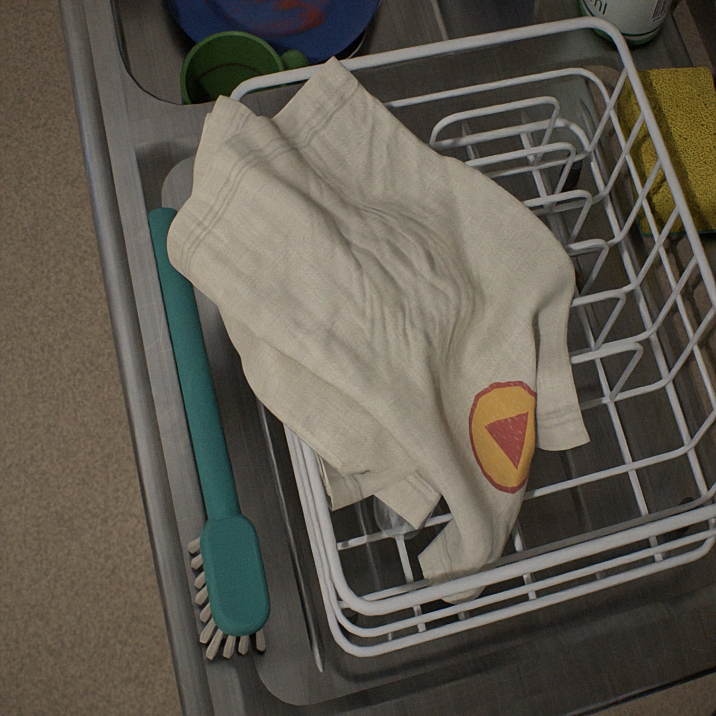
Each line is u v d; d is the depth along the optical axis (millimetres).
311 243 752
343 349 729
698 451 866
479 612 813
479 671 792
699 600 821
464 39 842
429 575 790
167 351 857
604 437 866
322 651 794
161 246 874
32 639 778
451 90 878
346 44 1159
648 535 721
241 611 756
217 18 1166
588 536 811
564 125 931
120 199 898
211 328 873
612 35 858
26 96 928
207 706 769
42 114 923
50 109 925
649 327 871
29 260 877
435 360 748
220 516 778
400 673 794
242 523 780
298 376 735
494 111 837
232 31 1056
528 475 851
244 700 773
